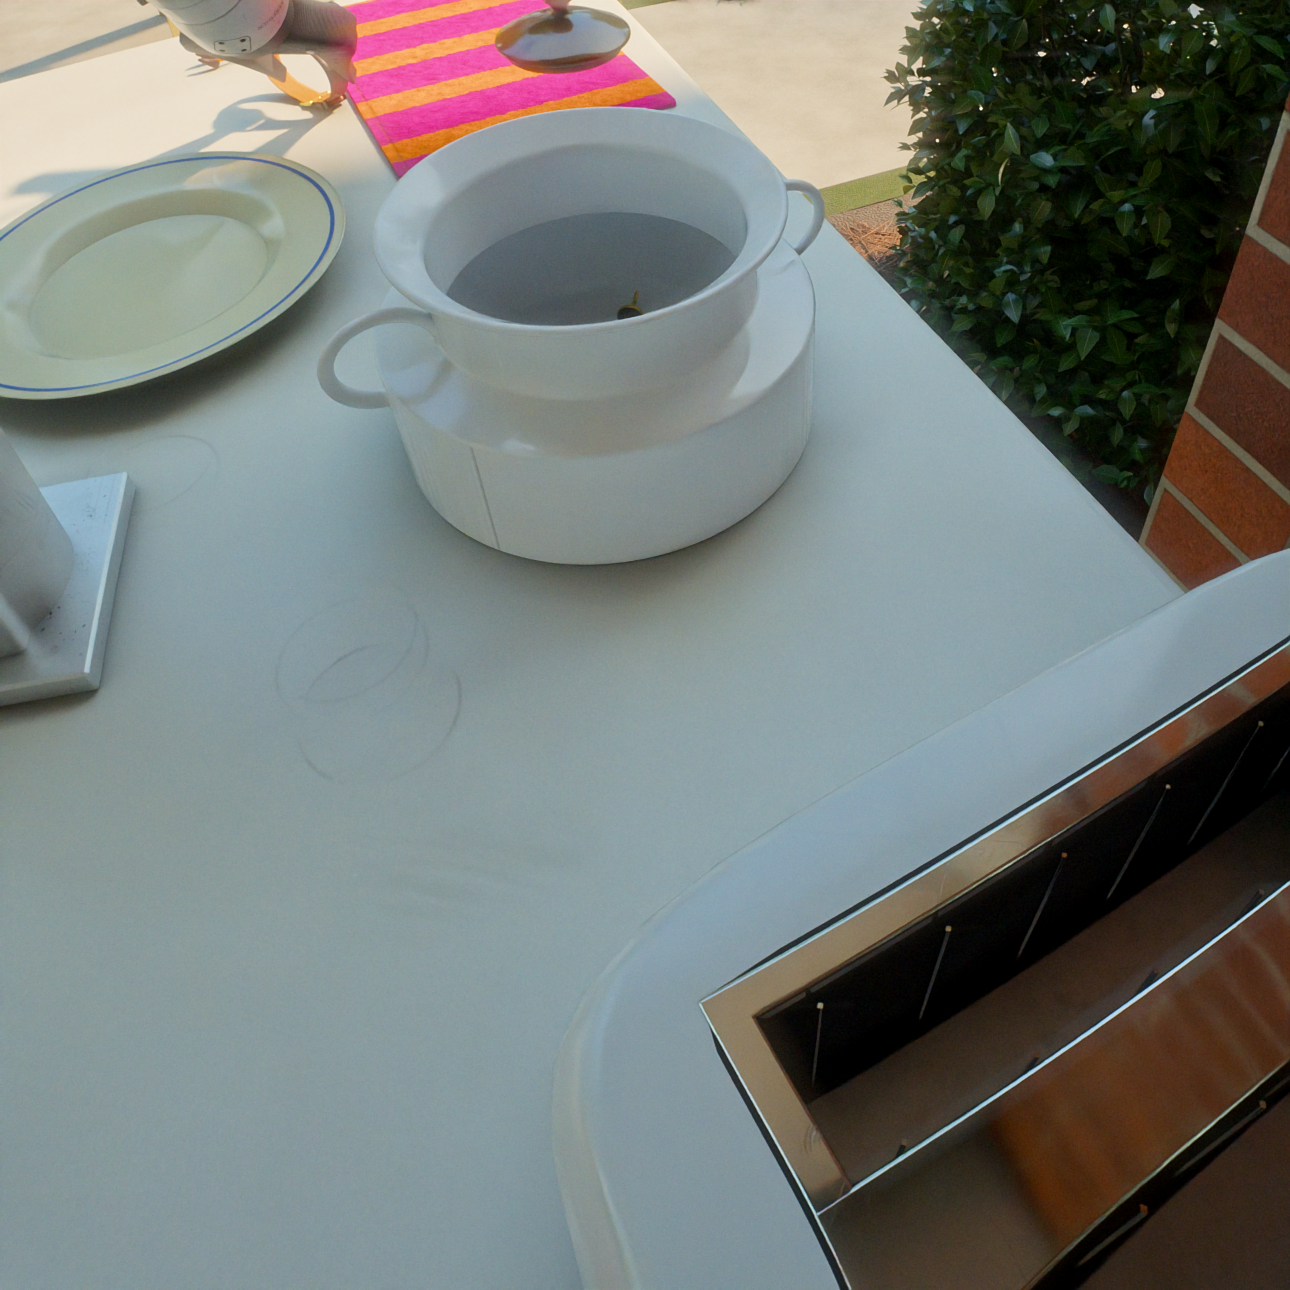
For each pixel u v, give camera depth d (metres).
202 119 0.846
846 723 0.433
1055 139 1.273
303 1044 0.339
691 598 0.481
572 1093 0.175
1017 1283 0.150
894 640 0.462
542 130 0.554
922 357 0.606
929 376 0.593
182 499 0.532
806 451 0.550
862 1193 0.158
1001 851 0.202
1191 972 0.183
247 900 0.377
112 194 0.721
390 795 0.412
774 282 0.529
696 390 0.470
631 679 0.450
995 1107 0.167
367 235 0.710
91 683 0.440
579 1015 0.188
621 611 0.476
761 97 2.446
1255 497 0.632
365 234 0.711
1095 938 0.254
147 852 0.390
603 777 0.417
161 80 0.907
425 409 0.469
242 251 0.688
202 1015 0.345
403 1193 0.307
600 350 0.447
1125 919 0.258
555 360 0.449
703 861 0.391
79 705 0.439
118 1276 0.302
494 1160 0.313
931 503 0.522
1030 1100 0.168
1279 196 0.549
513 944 0.368
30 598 0.448
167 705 0.441
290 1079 0.330
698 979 0.186
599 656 0.459
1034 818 0.207
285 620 0.475
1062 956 0.251
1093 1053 0.173
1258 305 0.586
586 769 0.420
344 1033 0.342
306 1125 0.320
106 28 2.896
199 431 0.569
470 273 0.598
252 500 0.531
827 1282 0.150
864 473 0.538
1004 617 0.471
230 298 0.650
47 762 0.418
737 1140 0.165
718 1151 0.164
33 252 0.674
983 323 1.450
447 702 0.443
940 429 0.561
